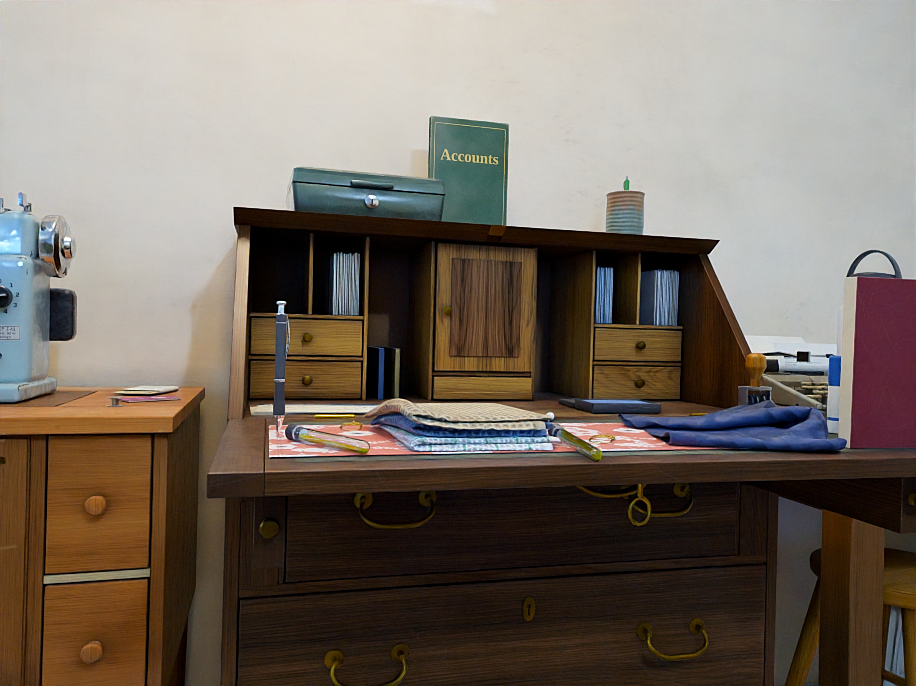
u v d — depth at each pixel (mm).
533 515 977
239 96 1301
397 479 590
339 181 1126
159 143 1268
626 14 1496
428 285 1197
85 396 1056
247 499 881
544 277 1436
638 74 1507
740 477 676
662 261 1376
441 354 1177
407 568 932
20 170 1213
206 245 1292
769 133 1594
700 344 1250
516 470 617
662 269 1375
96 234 1245
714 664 1056
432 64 1392
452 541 947
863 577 1075
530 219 1453
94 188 1243
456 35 1403
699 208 1553
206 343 1296
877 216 1674
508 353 1205
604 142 1491
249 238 1049
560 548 988
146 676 867
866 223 1667
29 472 822
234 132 1300
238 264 1016
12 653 819
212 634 1312
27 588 824
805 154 1619
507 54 1431
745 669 1070
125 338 1261
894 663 1717
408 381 1349
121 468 844
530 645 980
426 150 1393
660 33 1518
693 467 663
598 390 1262
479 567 958
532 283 1216
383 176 1148
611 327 1271
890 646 1713
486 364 1198
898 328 781
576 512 993
